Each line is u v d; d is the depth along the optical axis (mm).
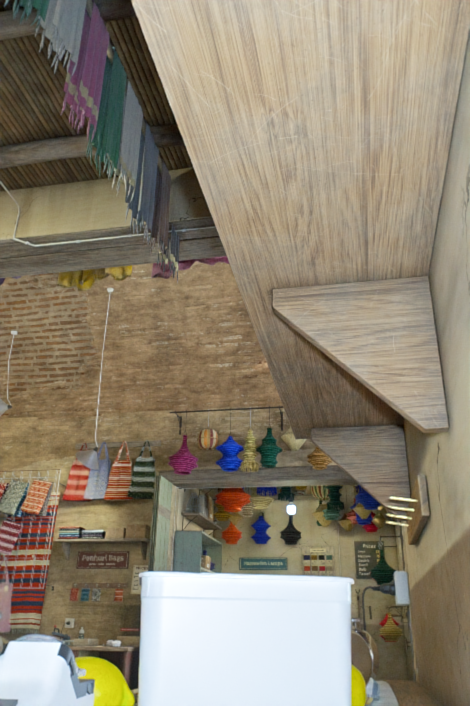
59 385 7099
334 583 635
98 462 6550
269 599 620
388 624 6354
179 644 593
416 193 683
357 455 1423
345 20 492
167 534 6026
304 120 589
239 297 6658
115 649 5277
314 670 602
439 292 758
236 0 478
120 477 6415
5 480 6757
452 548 793
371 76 541
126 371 6957
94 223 2346
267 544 7760
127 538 6010
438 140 609
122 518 6319
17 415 7090
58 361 7132
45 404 7080
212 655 594
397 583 1654
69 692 451
